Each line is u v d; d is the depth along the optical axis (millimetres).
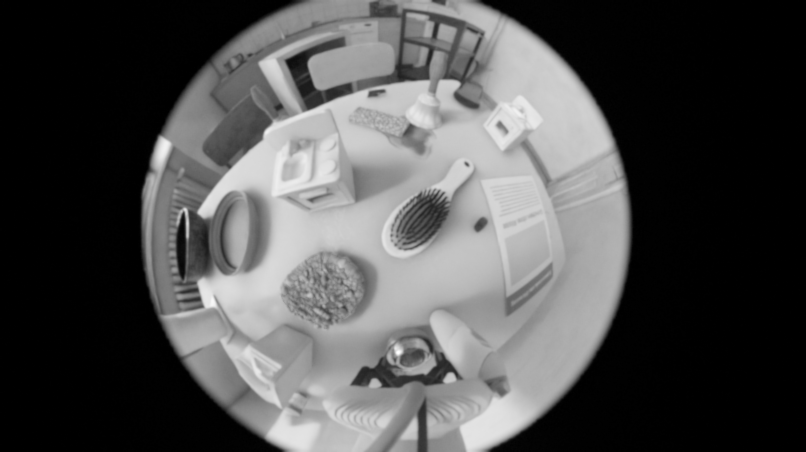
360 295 186
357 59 341
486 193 232
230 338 163
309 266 190
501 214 227
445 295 209
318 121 117
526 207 232
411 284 211
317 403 155
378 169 237
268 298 199
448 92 284
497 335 195
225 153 335
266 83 689
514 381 96
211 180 590
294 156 135
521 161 255
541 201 241
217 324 141
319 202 199
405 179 235
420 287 210
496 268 216
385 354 181
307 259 194
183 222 143
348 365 185
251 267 206
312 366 180
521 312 201
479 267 216
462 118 265
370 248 218
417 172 237
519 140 214
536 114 137
